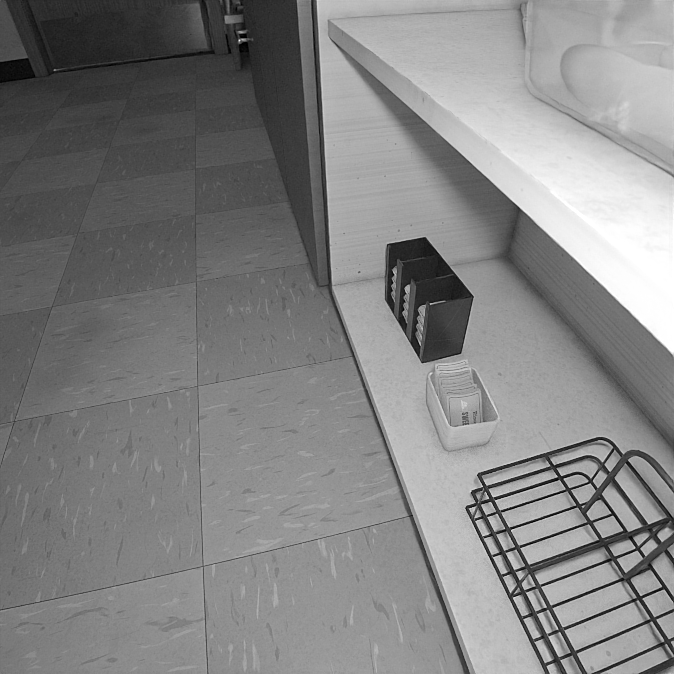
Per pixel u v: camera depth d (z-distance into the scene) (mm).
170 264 1040
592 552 447
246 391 765
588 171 205
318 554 570
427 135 631
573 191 191
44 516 612
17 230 1183
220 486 641
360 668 480
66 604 531
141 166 1448
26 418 734
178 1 2399
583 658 382
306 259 1037
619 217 175
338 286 770
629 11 469
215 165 1429
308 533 590
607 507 474
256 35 1100
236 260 1043
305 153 656
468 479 511
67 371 808
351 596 534
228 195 1277
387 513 607
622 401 581
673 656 378
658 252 157
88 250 1096
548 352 648
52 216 1230
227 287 971
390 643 497
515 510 483
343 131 601
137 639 504
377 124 605
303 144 659
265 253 1060
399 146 633
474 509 485
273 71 871
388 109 594
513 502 489
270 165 1414
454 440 518
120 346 851
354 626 510
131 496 632
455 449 535
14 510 618
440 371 551
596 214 177
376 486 635
